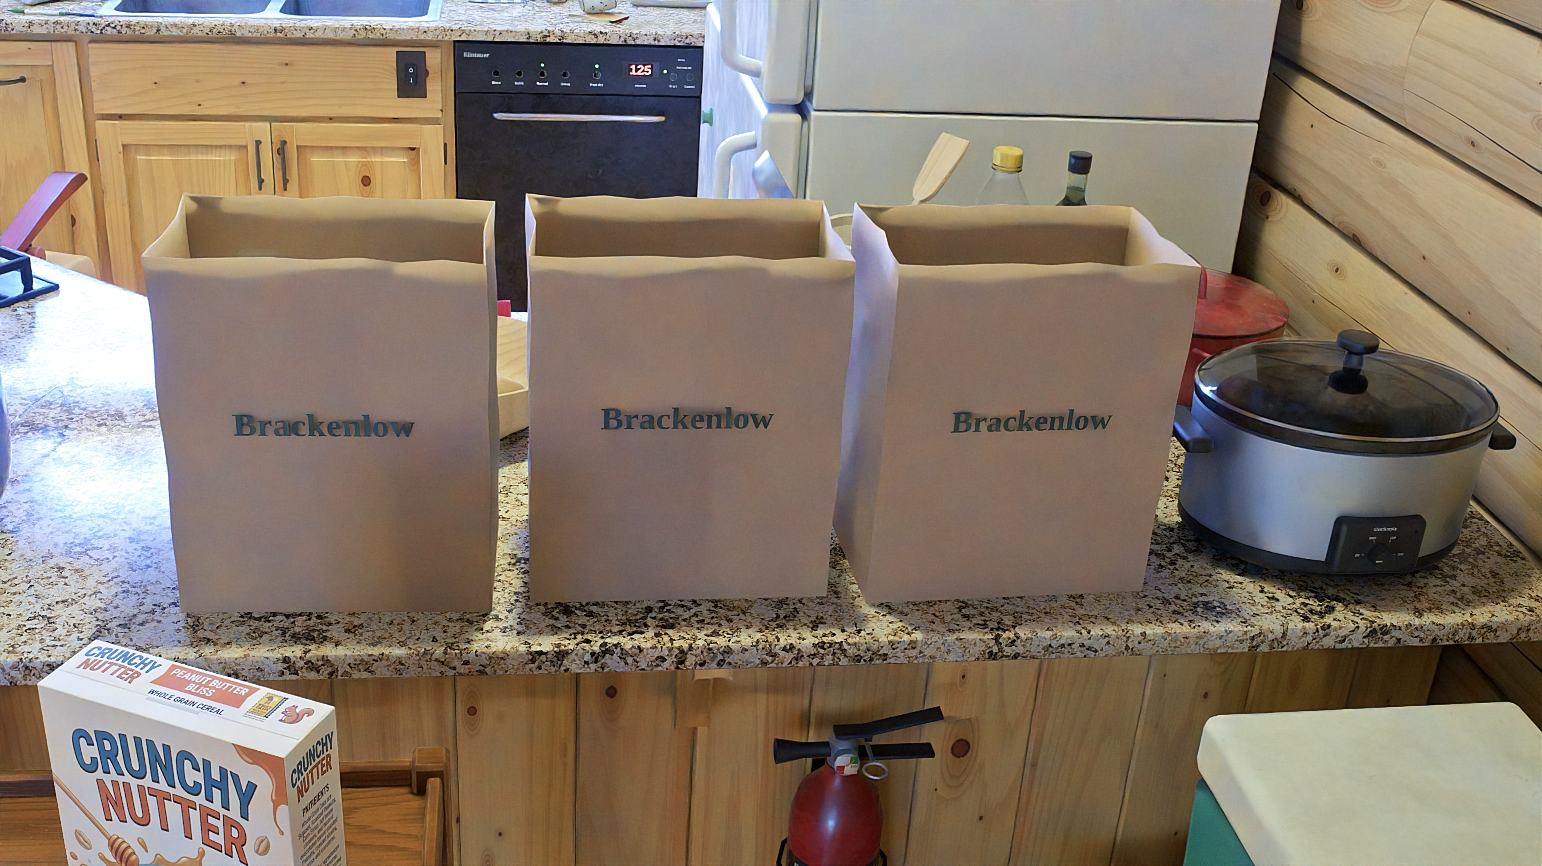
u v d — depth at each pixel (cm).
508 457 190.5
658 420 155.6
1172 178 242.3
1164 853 209.1
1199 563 177.8
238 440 150.0
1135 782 203.2
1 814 146.3
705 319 152.5
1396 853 140.9
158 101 388.4
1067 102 234.9
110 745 113.7
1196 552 180.0
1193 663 196.3
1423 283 208.2
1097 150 238.8
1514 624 171.1
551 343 151.1
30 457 183.4
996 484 163.1
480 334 147.9
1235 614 168.7
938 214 167.9
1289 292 243.0
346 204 159.3
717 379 155.2
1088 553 168.6
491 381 162.3
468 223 161.5
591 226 164.7
